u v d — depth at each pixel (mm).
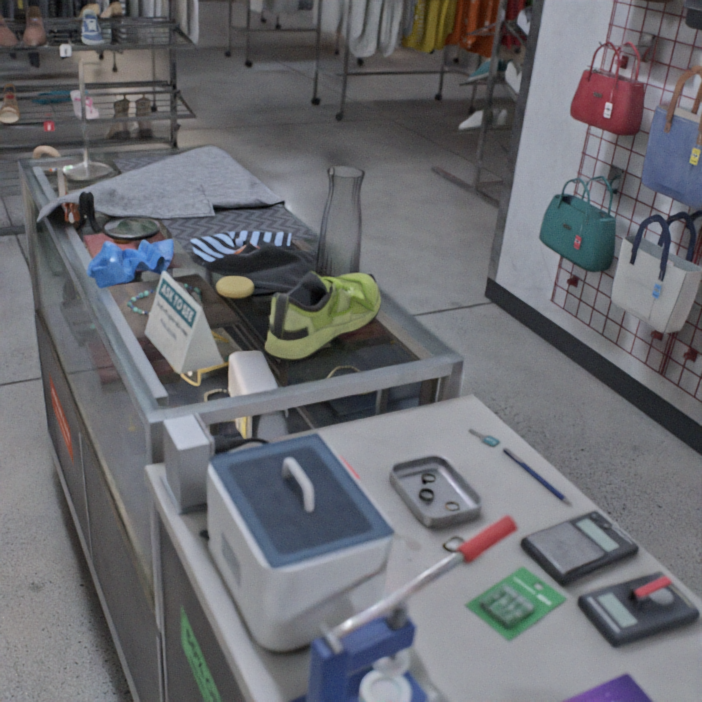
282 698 825
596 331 3173
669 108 2487
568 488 1155
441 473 1160
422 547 1031
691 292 2608
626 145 2933
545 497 1134
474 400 1337
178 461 1018
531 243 3491
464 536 1054
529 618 939
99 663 1933
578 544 1027
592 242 2880
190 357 1223
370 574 864
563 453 2809
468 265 4150
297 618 846
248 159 5411
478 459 1199
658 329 2685
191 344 1214
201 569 971
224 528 909
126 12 5425
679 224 2782
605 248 2896
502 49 10085
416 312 3652
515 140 3465
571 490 1152
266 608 838
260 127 6116
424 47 6331
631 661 896
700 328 2775
